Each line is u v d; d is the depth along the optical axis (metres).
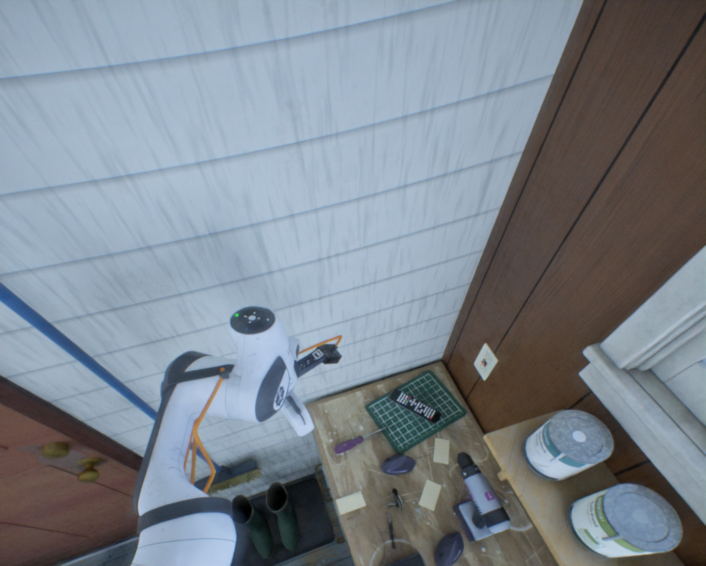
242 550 1.928
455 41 0.573
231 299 0.824
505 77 0.639
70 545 1.768
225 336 0.916
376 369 1.314
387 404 1.298
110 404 0.999
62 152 0.530
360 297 0.958
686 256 0.549
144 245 0.665
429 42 0.562
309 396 1.318
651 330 0.608
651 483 0.715
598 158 0.627
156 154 0.561
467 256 0.968
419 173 0.723
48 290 0.684
